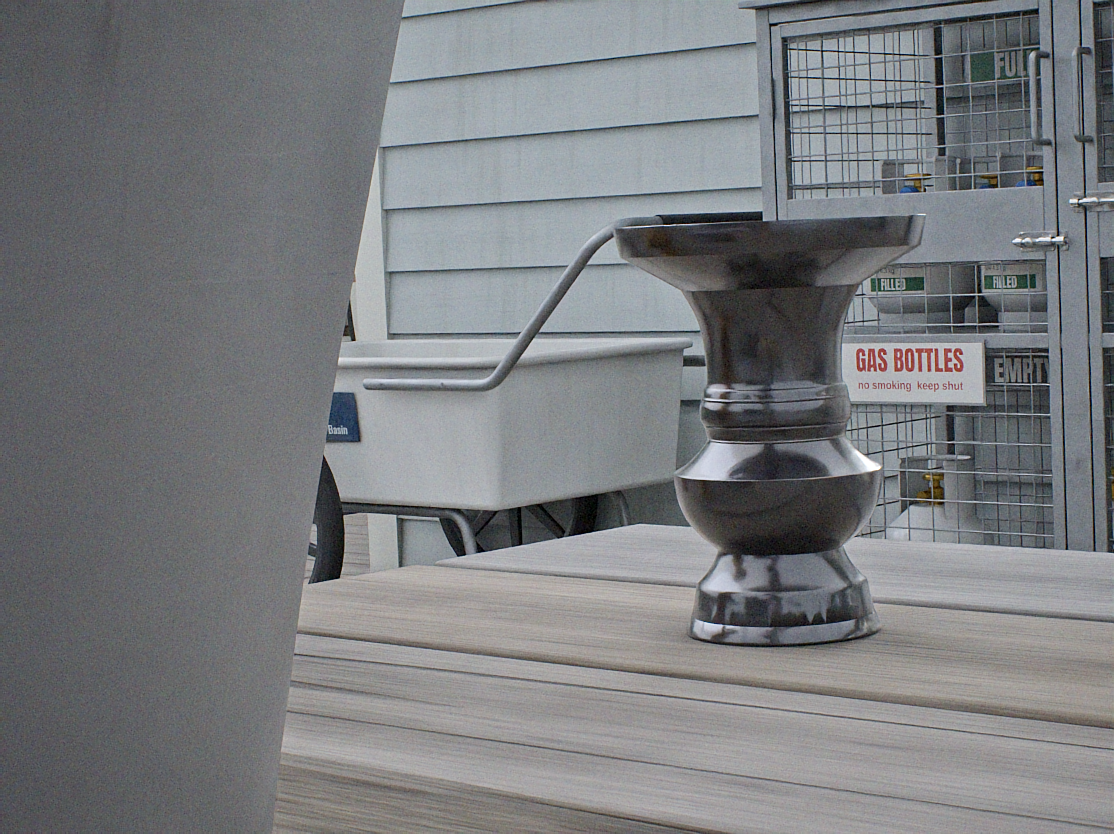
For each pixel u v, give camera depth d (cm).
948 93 464.2
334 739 71.5
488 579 104.0
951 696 73.8
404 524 579.6
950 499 423.0
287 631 12.1
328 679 81.5
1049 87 383.4
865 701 73.6
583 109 528.2
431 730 72.2
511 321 548.3
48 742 9.1
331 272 11.4
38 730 9.0
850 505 84.2
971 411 468.3
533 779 65.0
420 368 463.8
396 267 572.0
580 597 97.6
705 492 84.5
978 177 462.7
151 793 10.0
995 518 466.1
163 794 10.2
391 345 557.7
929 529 407.4
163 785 10.2
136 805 9.9
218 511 10.2
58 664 9.1
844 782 63.0
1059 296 385.9
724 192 504.8
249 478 10.6
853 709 72.5
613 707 74.5
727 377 85.1
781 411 84.1
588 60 526.0
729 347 84.8
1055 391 387.5
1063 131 382.4
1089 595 92.3
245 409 10.4
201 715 10.5
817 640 84.0
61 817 9.3
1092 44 377.6
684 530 118.2
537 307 542.8
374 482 479.9
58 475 8.8
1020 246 388.5
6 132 8.2
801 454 84.2
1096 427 383.0
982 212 393.8
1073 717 70.4
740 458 84.5
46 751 9.1
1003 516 464.9
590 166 528.5
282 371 10.8
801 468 83.7
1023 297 400.9
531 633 89.2
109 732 9.5
